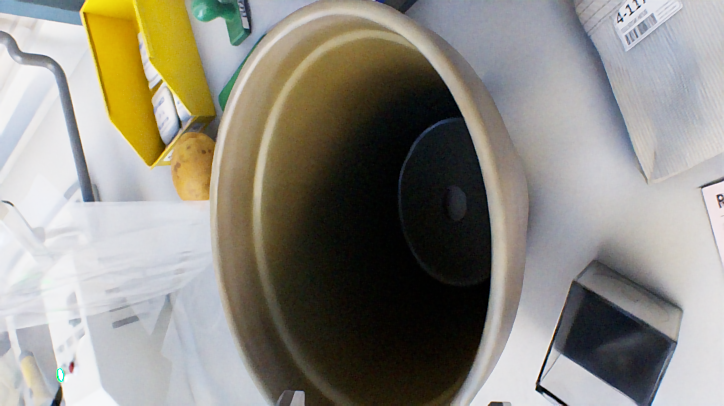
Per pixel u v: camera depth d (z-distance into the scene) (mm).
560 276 458
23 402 1160
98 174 933
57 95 1001
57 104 1008
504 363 497
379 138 496
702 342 397
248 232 430
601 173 431
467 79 284
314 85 409
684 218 398
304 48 372
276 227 445
